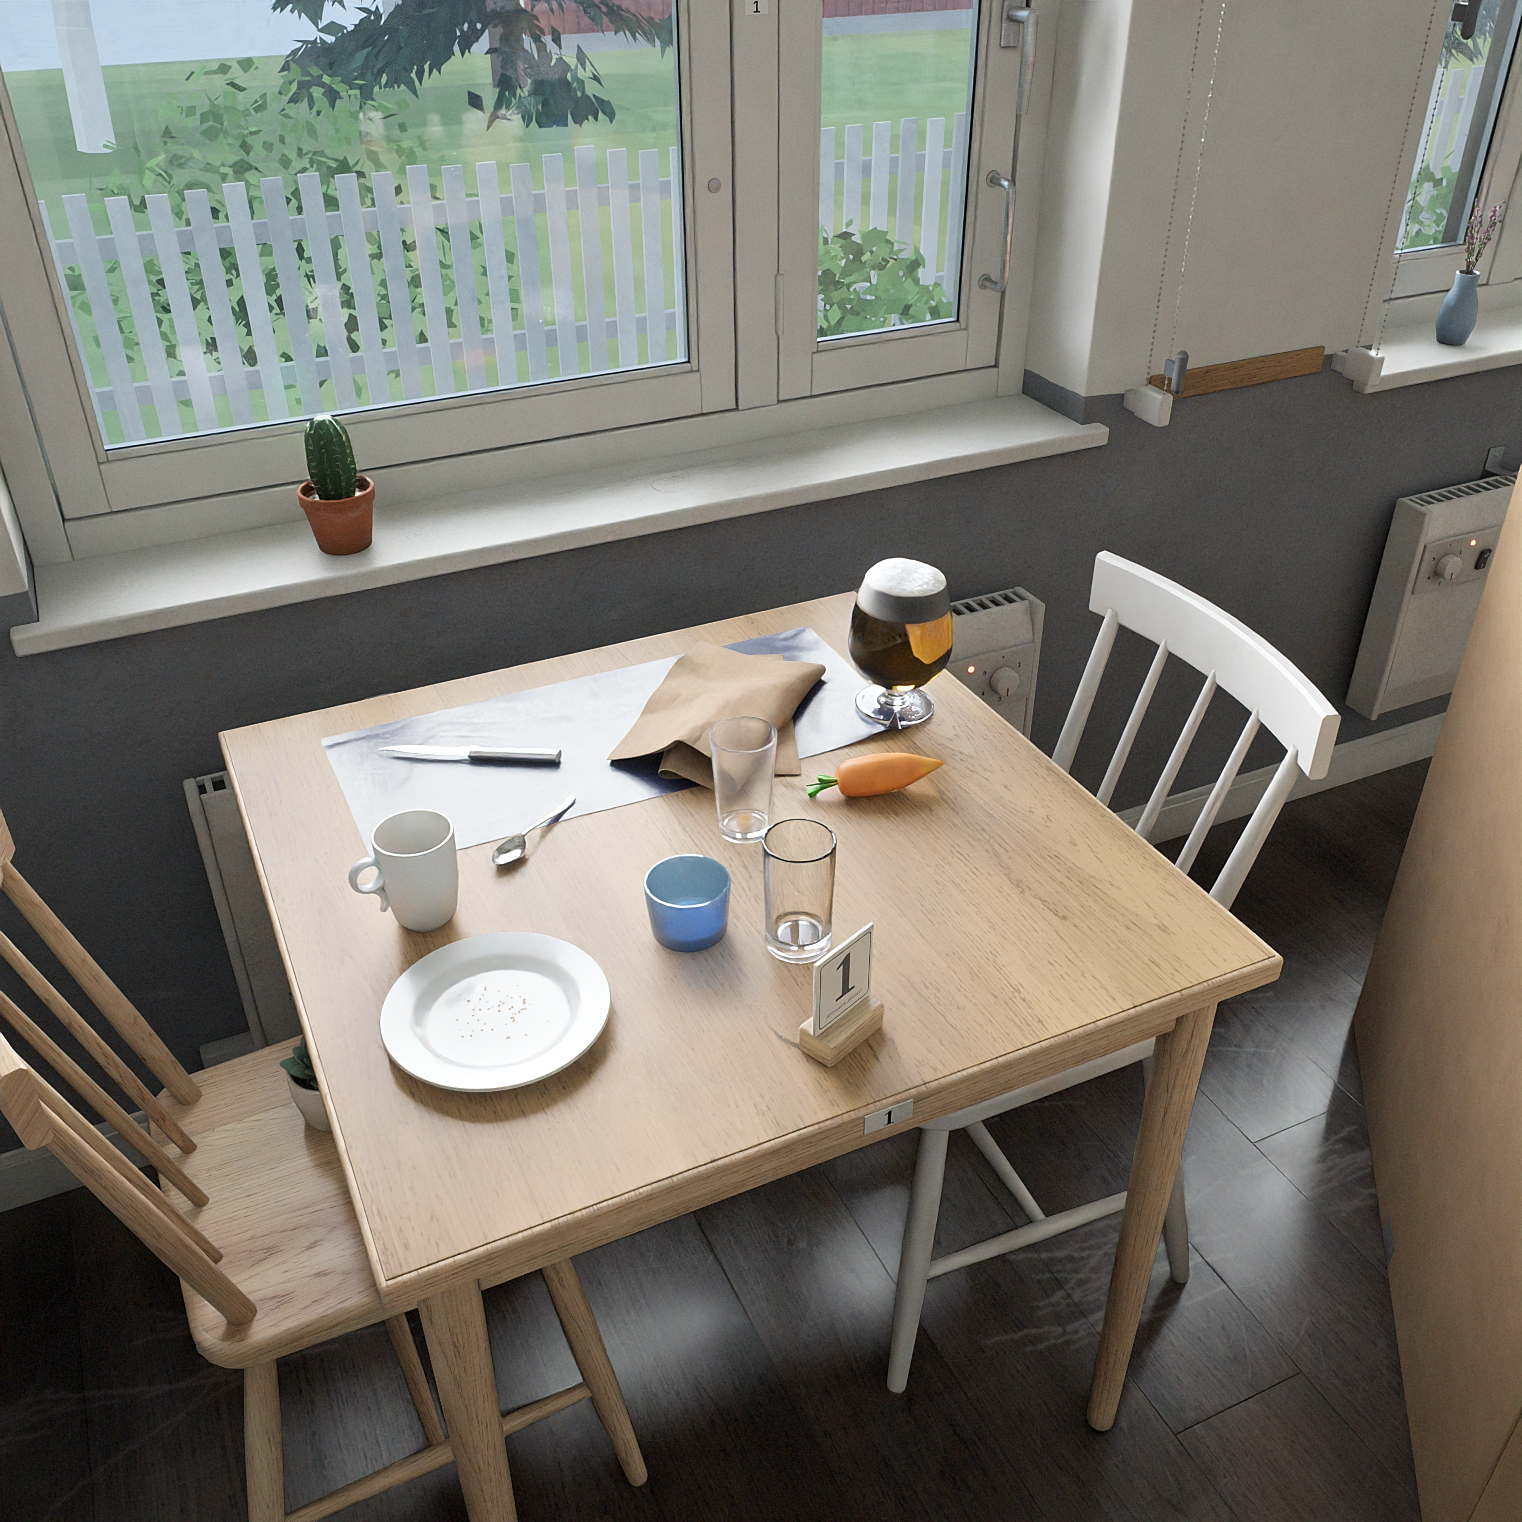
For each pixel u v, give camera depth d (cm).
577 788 148.6
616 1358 176.5
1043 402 215.2
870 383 207.7
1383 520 247.0
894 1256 188.7
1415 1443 164.9
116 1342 178.8
